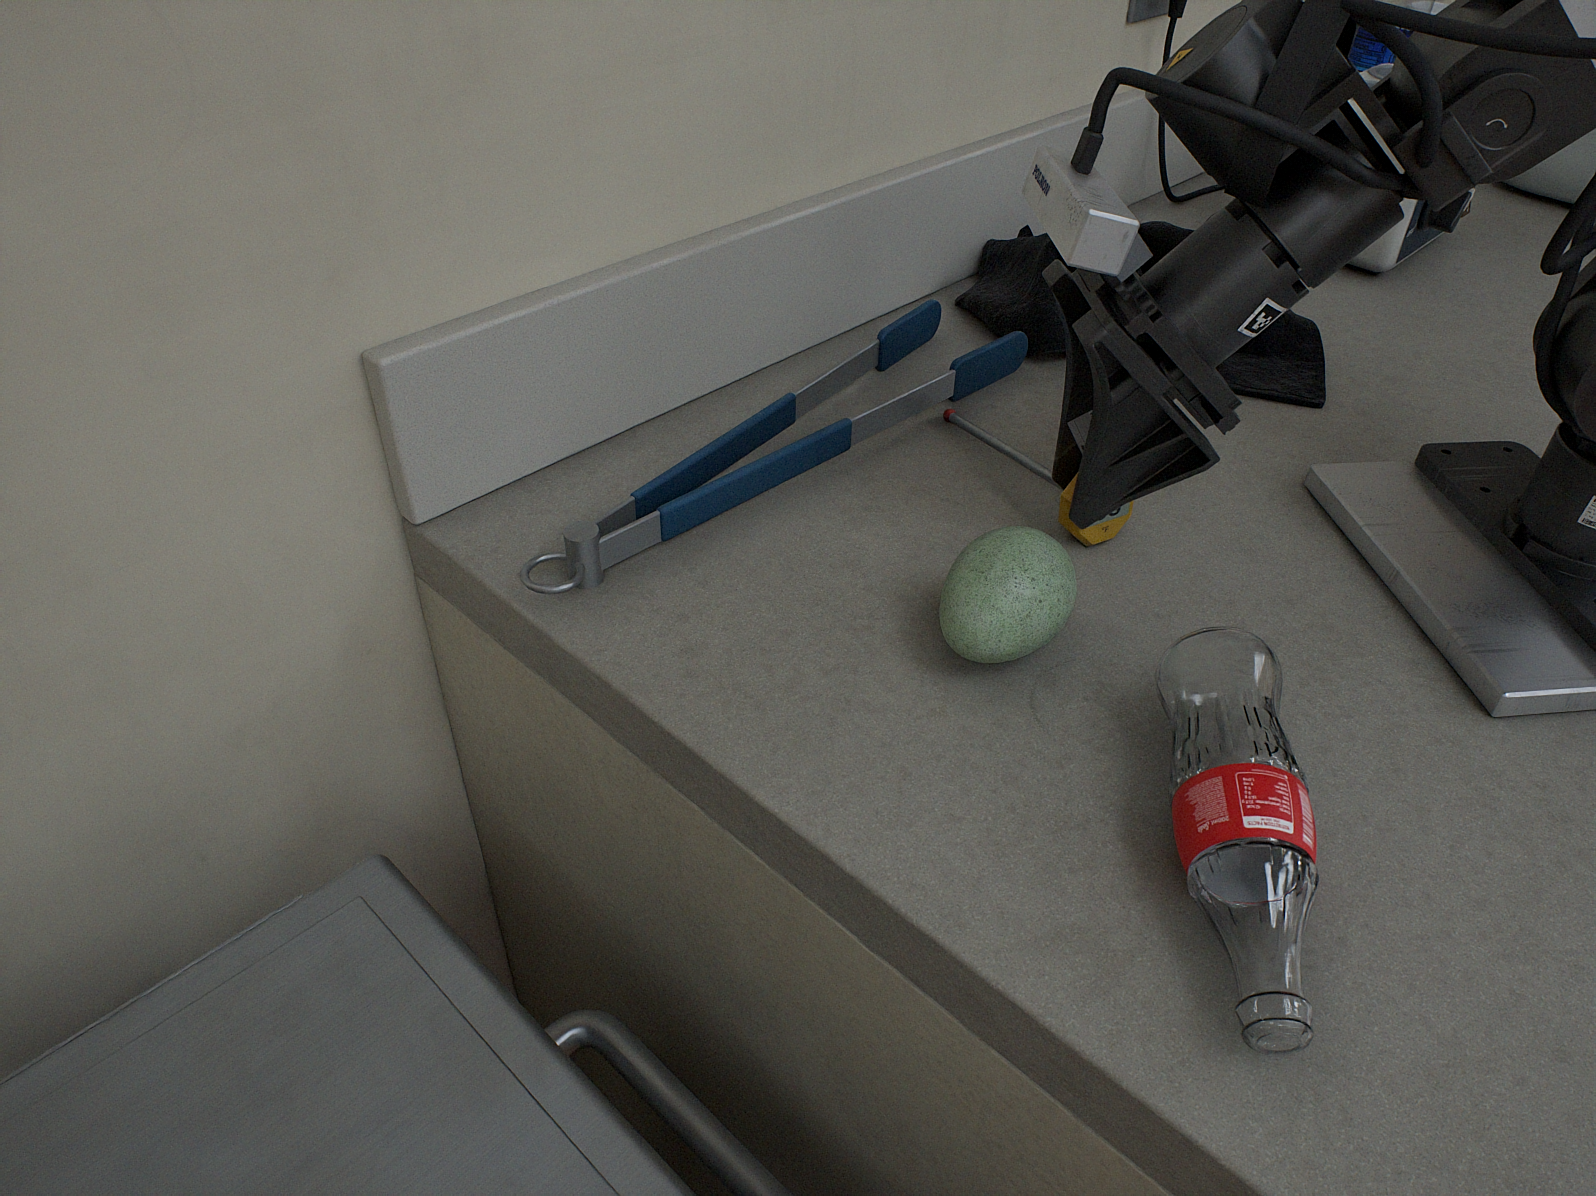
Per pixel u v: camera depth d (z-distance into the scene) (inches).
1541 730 20.18
